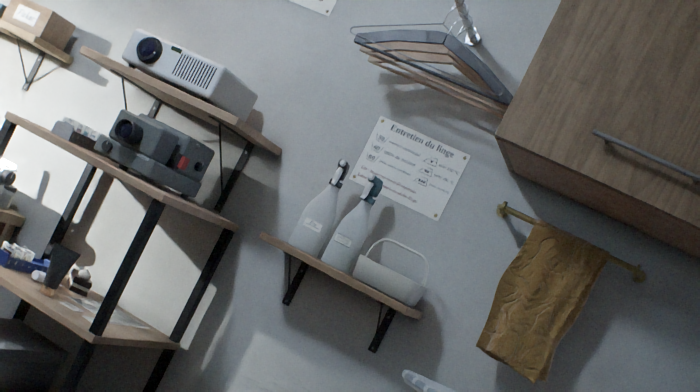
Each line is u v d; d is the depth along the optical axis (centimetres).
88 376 247.1
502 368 213.5
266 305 233.8
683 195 173.6
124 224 249.8
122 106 255.3
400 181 227.2
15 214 254.9
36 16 248.5
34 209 259.9
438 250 222.0
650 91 178.2
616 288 207.9
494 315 207.6
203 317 238.8
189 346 238.9
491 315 207.5
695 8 177.4
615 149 178.9
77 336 249.8
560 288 202.5
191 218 243.7
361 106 233.1
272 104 240.9
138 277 246.3
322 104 236.5
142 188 196.8
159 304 243.2
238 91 225.1
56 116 261.9
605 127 180.0
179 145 216.1
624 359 205.2
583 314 209.4
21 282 209.8
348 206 230.6
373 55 218.1
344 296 227.8
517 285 206.4
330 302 228.7
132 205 249.9
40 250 257.3
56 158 259.9
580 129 181.5
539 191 216.4
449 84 226.8
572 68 183.6
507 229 217.5
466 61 203.9
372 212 228.5
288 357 230.1
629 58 180.3
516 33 223.2
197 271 241.1
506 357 203.4
